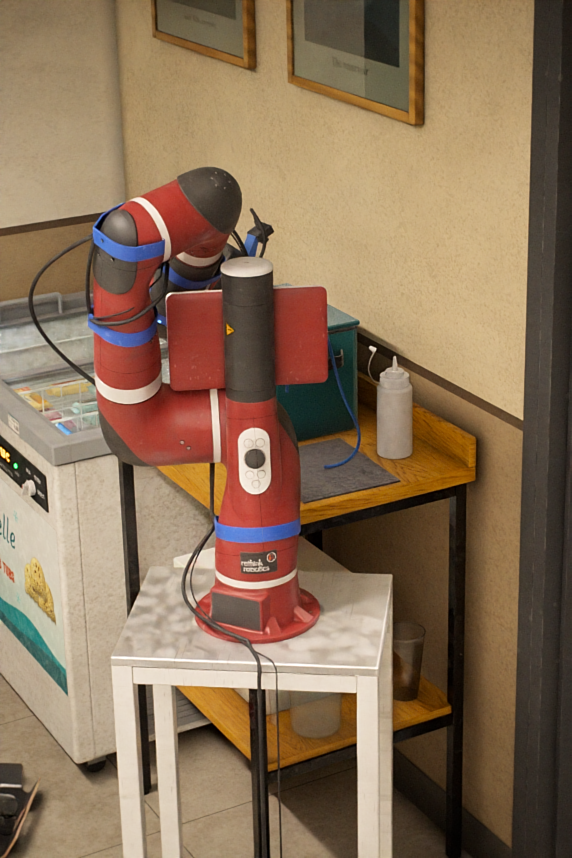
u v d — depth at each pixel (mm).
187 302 2861
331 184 3829
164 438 2937
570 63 3052
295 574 3009
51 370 4257
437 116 3423
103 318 2767
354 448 3588
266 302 2828
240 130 4151
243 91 4101
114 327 2763
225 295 2829
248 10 3968
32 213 4697
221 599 2981
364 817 2978
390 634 3187
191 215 2702
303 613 3009
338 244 3852
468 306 3455
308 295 2881
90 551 3909
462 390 3531
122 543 3943
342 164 3772
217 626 2950
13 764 4122
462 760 3743
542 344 3245
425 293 3583
